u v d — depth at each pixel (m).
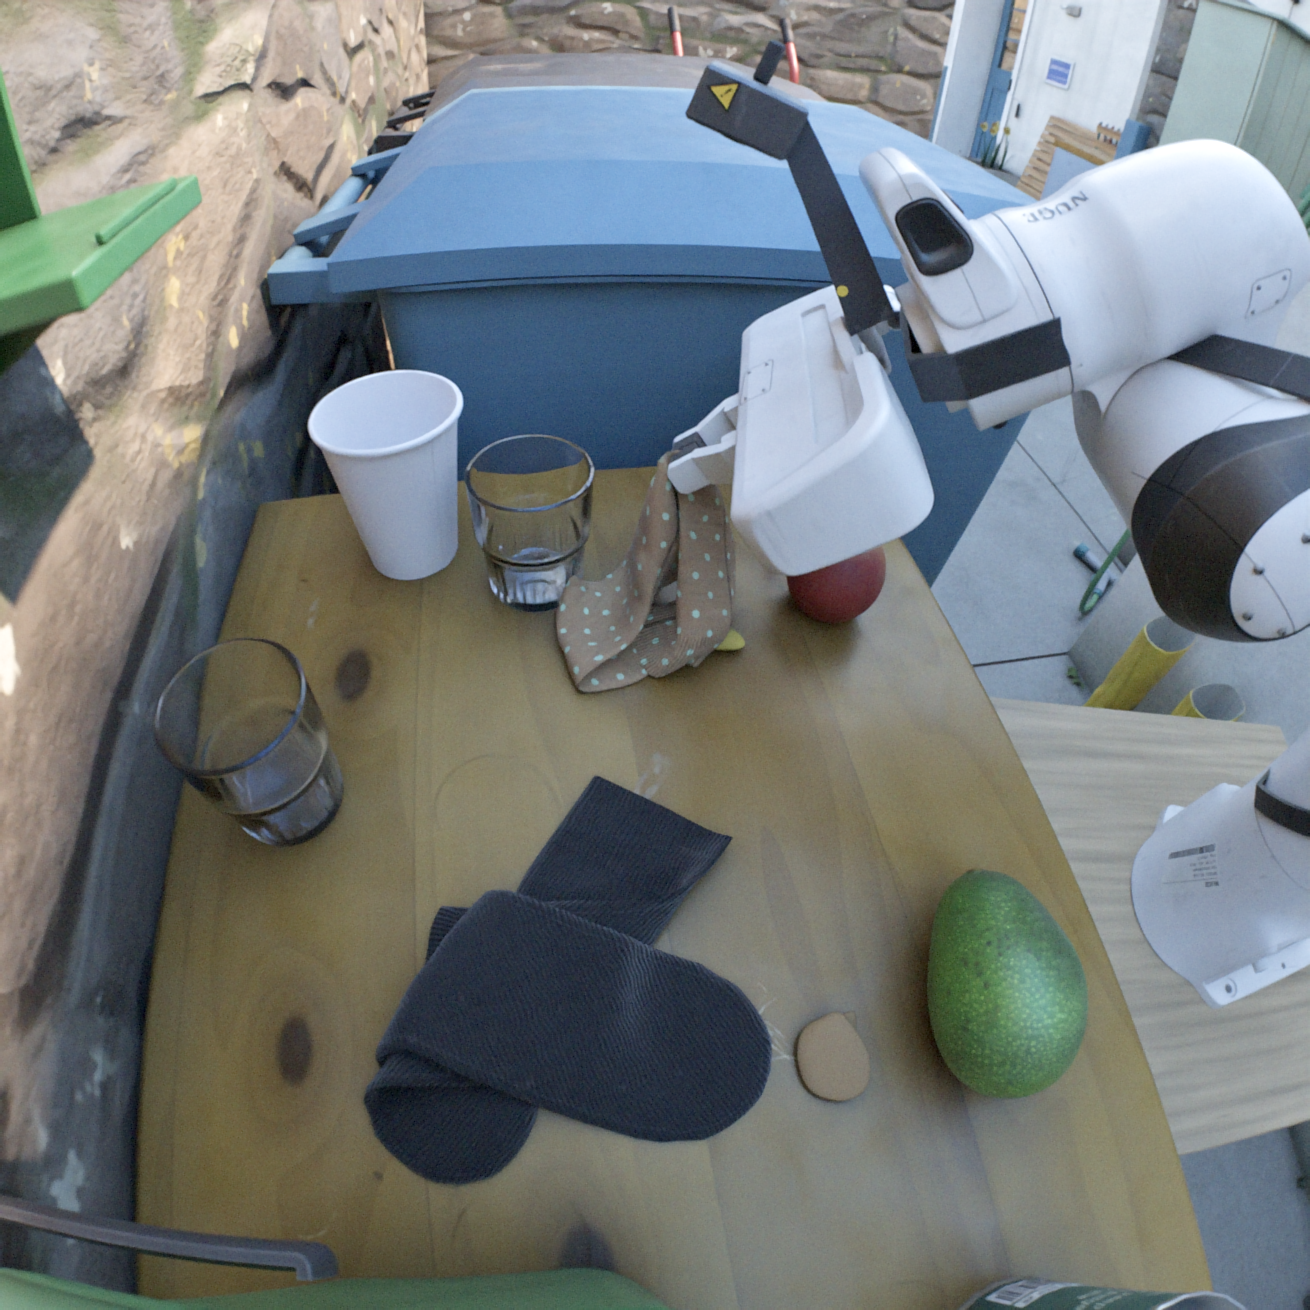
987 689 1.487
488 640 0.411
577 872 0.317
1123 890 0.483
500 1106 0.244
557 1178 0.234
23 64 0.175
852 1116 0.251
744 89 0.211
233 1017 0.265
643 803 0.343
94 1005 0.231
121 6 0.233
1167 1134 0.230
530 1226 0.221
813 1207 0.227
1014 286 0.230
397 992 0.280
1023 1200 0.221
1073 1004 0.219
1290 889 0.342
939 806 0.349
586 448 0.594
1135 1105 0.242
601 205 0.441
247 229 0.465
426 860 0.322
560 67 0.929
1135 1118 0.237
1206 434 0.206
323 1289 0.161
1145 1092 0.245
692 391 0.558
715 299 0.493
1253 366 0.202
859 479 0.244
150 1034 0.254
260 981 0.277
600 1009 0.266
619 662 0.401
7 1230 0.135
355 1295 0.151
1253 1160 0.786
